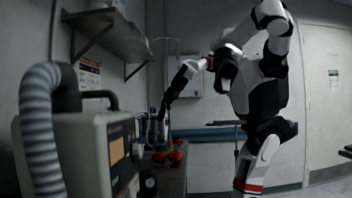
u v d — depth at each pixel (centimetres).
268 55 95.6
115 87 165.4
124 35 119.9
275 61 94.4
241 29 82.4
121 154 50.7
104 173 41.7
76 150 41.0
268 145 112.1
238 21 285.2
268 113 112.0
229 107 283.4
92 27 102.7
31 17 67.3
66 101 47.4
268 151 112.0
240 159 121.8
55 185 33.7
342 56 275.5
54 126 41.4
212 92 285.0
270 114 113.3
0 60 52.6
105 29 100.0
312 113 276.9
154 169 111.7
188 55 279.8
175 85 149.5
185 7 289.3
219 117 283.8
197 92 278.3
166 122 179.2
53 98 47.6
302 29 280.1
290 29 73.7
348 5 275.5
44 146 33.8
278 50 87.2
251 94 109.1
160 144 166.7
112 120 47.2
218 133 280.9
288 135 121.5
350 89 273.6
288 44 84.4
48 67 39.1
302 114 277.8
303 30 280.0
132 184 58.0
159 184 88.9
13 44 58.7
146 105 281.6
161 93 288.3
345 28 274.5
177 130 284.0
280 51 87.6
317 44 278.4
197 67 154.5
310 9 279.8
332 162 272.9
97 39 100.1
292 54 280.3
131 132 61.0
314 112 276.8
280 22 70.5
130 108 205.4
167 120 185.9
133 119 64.0
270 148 112.5
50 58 80.4
